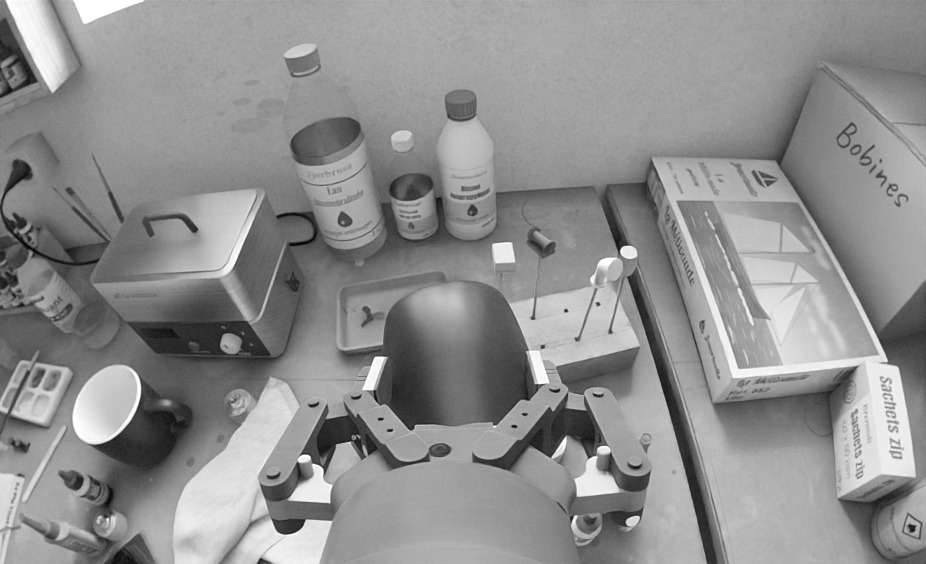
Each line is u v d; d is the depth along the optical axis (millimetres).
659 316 522
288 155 608
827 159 492
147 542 389
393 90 547
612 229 747
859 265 463
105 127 535
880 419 337
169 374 518
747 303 451
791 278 466
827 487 373
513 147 621
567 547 109
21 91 399
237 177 627
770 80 535
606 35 499
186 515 394
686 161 606
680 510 385
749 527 365
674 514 384
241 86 522
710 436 426
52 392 491
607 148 625
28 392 497
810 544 343
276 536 392
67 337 566
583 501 148
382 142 604
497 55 518
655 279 556
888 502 330
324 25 476
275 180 638
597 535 381
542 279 569
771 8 457
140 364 529
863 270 456
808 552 339
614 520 154
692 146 622
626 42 505
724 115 581
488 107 572
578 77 542
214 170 614
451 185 550
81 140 543
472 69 531
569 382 480
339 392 492
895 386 353
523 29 494
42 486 422
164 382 511
